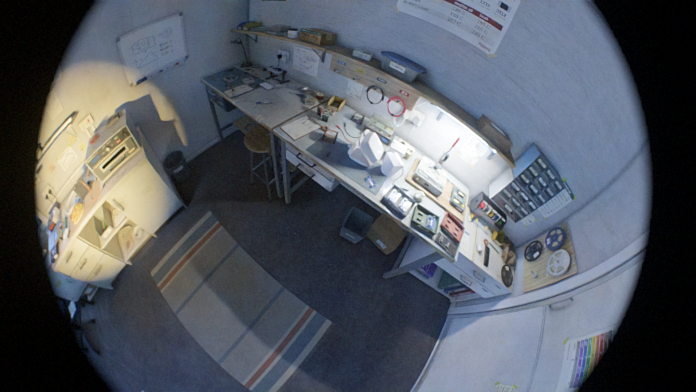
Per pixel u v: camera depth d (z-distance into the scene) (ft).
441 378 2.441
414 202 2.824
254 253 4.366
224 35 3.621
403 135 3.903
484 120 2.248
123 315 1.607
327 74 3.972
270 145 4.041
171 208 3.755
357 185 2.838
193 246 3.872
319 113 3.657
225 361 2.411
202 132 5.314
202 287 3.354
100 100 1.260
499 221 3.162
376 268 4.924
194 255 3.745
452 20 1.810
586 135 1.104
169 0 1.392
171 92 3.337
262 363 2.701
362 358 3.296
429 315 4.259
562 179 1.843
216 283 3.560
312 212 5.534
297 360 2.980
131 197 2.333
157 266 3.080
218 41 3.610
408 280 4.865
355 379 2.889
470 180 3.465
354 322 3.889
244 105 3.451
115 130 1.612
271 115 3.405
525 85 1.679
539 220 2.601
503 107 2.185
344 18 2.769
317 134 3.337
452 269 3.485
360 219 5.270
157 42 1.966
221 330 2.889
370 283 4.623
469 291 3.724
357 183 2.862
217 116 5.540
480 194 3.389
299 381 2.627
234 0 2.907
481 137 2.253
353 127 3.729
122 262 2.253
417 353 3.489
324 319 3.791
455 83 2.528
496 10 1.226
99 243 1.544
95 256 1.290
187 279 3.300
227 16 3.184
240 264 4.068
